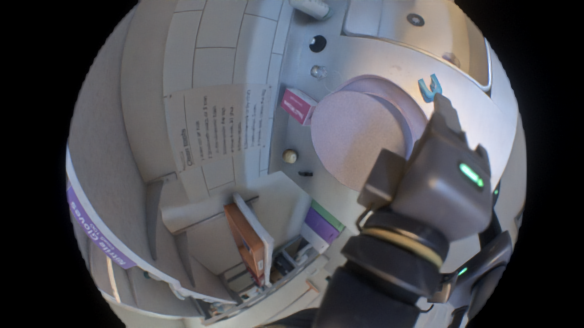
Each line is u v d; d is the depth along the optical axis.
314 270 2.155
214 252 0.604
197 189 0.373
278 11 0.213
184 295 0.288
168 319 0.540
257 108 0.376
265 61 0.303
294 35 0.287
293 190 0.810
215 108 0.293
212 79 0.247
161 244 0.197
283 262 1.154
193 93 0.233
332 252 1.928
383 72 0.218
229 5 0.138
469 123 0.114
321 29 0.263
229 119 0.337
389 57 0.193
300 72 0.373
